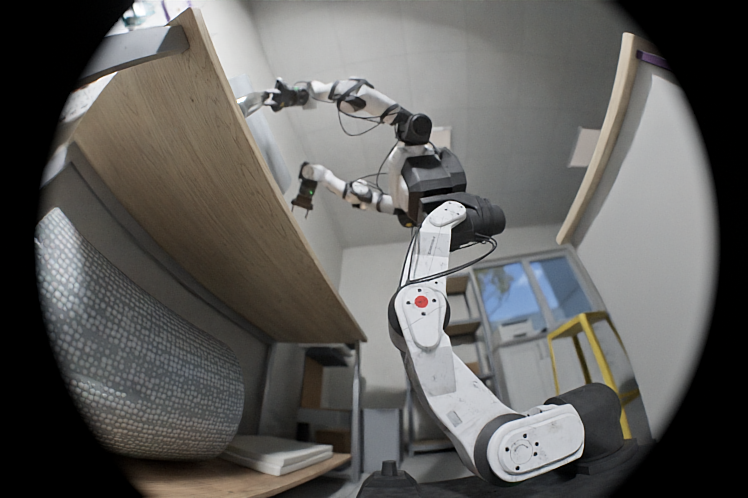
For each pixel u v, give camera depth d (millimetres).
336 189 1062
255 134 824
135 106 297
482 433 302
